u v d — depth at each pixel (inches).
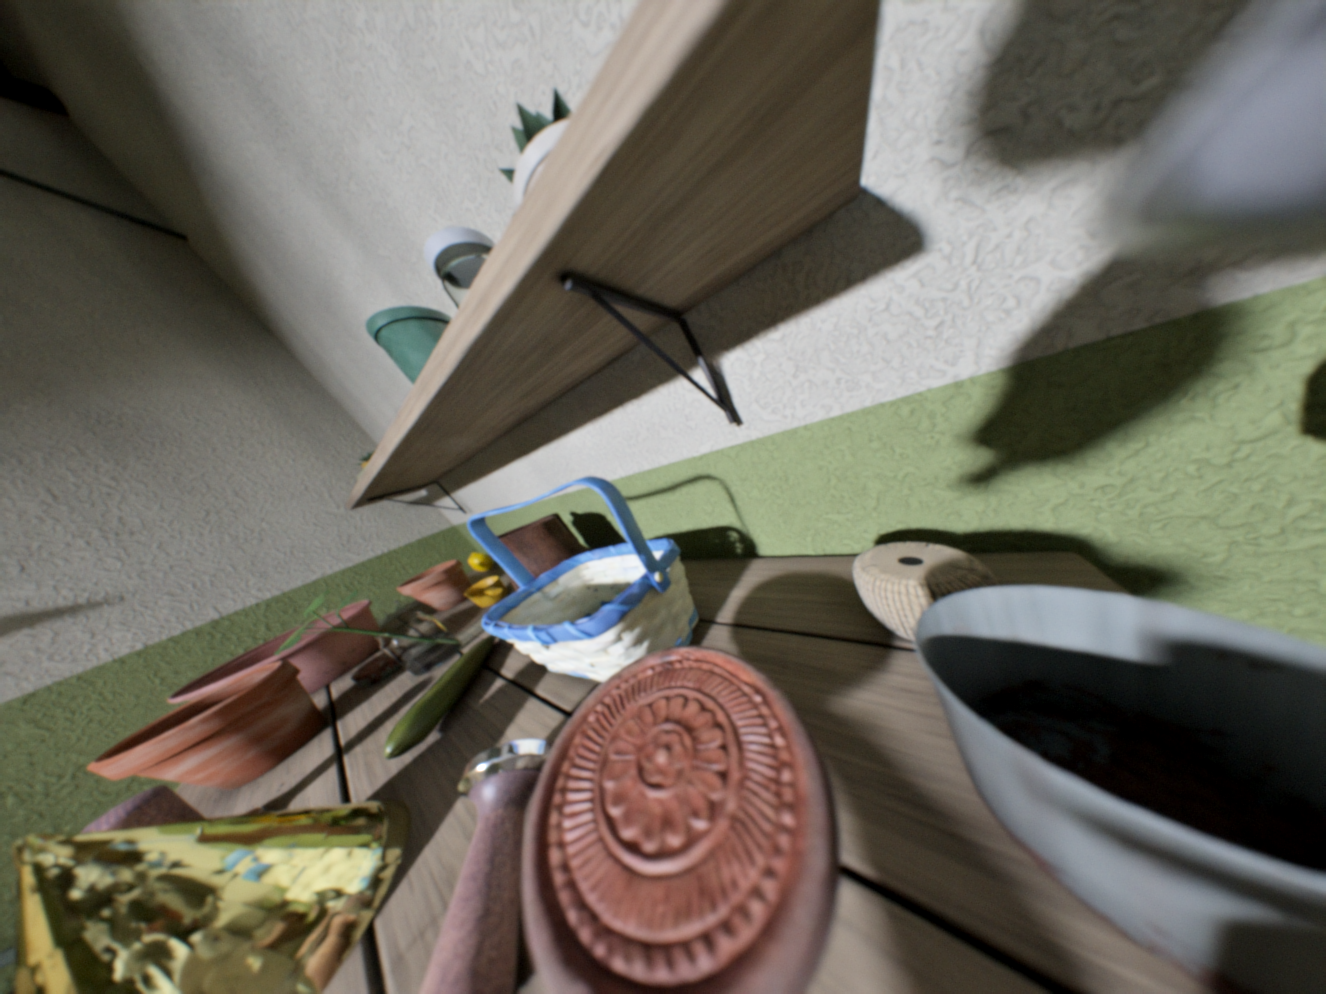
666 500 16.47
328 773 10.78
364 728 12.69
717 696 5.14
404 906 6.17
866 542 12.28
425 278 15.55
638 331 7.47
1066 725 5.26
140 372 23.14
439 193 12.44
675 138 3.98
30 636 17.86
